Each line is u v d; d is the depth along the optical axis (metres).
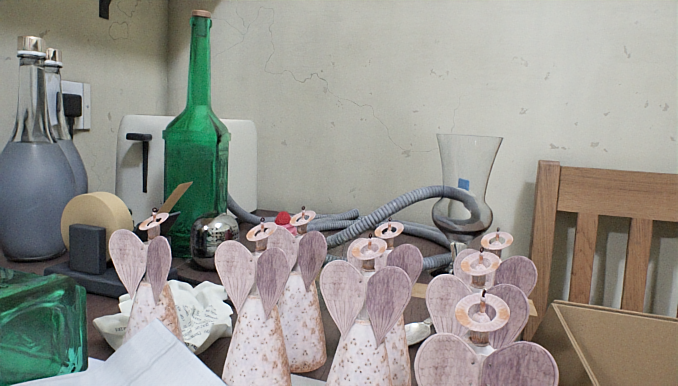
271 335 0.300
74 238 0.480
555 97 0.827
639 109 0.790
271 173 1.011
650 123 0.787
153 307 0.310
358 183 0.954
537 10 0.822
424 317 0.466
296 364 0.348
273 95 0.991
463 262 0.262
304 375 0.345
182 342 0.314
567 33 0.812
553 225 0.790
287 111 0.985
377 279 0.267
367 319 0.275
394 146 0.924
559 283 0.856
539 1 0.820
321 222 0.814
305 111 0.973
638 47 0.782
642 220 0.752
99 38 0.862
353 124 0.944
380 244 0.277
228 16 1.005
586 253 0.777
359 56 0.927
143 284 0.315
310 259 0.347
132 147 0.697
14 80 0.707
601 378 0.685
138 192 0.699
